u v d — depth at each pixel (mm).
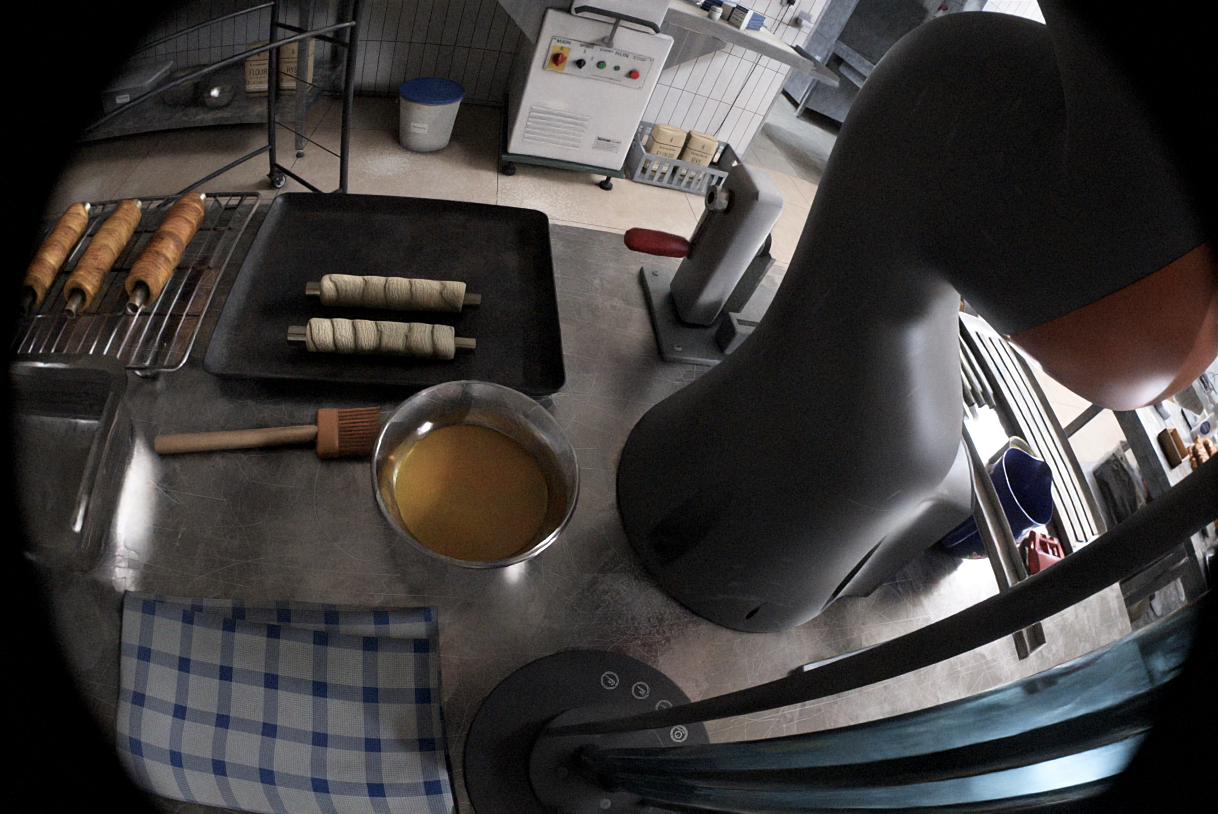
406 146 2056
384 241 517
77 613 218
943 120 180
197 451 329
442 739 282
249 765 213
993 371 810
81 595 227
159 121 1416
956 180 186
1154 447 1147
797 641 413
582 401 486
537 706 295
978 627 54
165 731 201
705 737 312
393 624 321
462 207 570
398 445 364
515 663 339
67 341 316
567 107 1916
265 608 291
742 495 345
